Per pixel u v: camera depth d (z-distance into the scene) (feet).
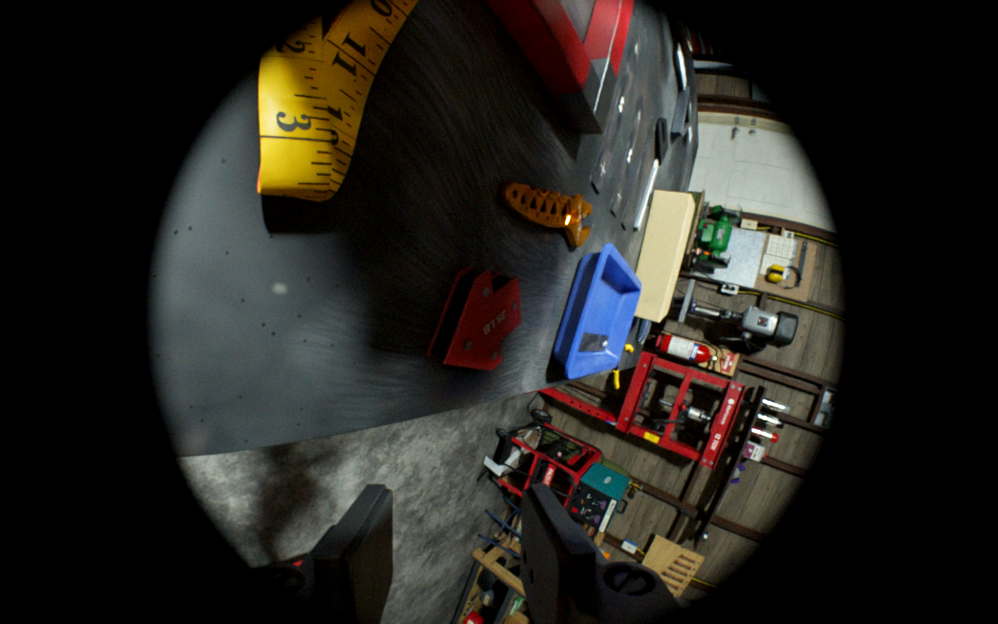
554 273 0.929
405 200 0.449
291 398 0.389
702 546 7.139
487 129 0.539
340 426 0.465
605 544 8.546
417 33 0.374
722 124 7.942
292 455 3.415
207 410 0.305
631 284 1.491
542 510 0.244
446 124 0.466
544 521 0.225
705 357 7.075
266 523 3.277
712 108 7.810
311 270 0.369
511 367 0.874
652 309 1.795
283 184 0.259
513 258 0.725
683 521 7.523
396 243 0.459
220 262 0.286
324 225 0.366
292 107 0.239
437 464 5.941
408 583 6.326
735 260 7.306
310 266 0.366
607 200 1.125
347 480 4.204
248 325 0.325
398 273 0.477
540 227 0.786
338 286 0.404
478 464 7.356
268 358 0.353
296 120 0.242
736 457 6.437
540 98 0.634
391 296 0.478
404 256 0.477
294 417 0.399
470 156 0.526
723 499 6.407
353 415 0.480
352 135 0.295
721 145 7.951
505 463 6.934
